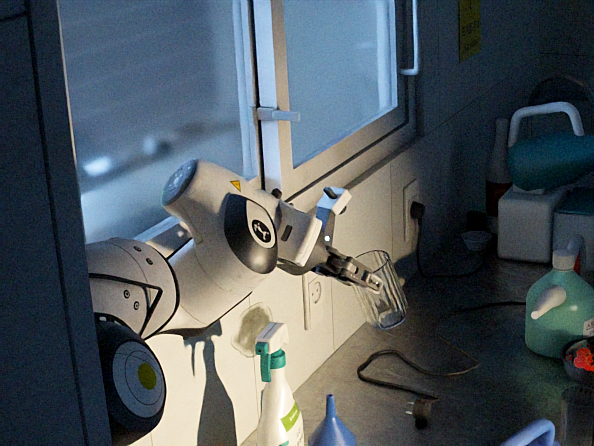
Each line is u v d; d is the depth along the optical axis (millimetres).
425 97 2350
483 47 2692
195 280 1264
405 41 2274
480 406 1822
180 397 1568
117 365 880
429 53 2344
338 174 2029
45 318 409
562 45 3179
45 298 408
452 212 2604
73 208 420
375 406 1845
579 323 1940
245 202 1281
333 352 2051
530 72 3129
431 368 1966
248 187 1337
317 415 1826
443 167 2508
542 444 1622
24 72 383
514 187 2438
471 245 2500
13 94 379
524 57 3053
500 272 2379
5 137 378
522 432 1576
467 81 2603
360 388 1909
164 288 1061
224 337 1667
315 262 1412
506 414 1790
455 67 2511
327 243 1451
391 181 2222
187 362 1575
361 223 2104
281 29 1781
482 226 2620
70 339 428
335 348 2057
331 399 1703
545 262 2400
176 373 1551
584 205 2360
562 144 2337
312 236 1336
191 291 1269
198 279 1262
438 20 2375
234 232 1246
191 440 1609
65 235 418
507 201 2396
